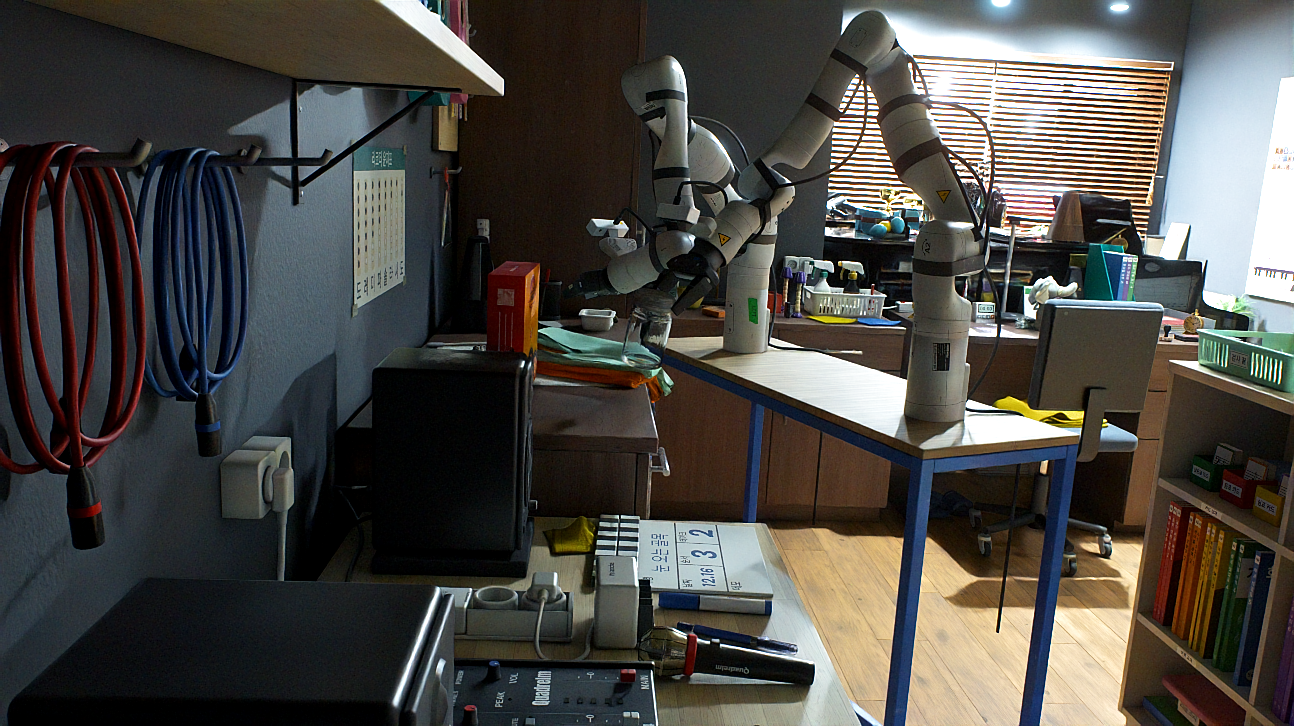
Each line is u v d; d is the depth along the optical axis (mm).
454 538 1275
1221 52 7360
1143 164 7941
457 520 1270
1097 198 4812
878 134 7769
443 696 552
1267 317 6745
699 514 3748
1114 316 3197
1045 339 3209
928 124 1715
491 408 1244
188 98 910
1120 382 3267
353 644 534
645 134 3895
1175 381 2239
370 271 1678
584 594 1242
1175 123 7909
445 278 2558
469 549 1279
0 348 634
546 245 2659
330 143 1401
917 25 7658
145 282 837
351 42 779
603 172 2630
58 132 693
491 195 2625
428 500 1263
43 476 691
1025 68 7716
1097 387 3262
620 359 1973
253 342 1113
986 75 7721
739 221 1809
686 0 3806
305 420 1332
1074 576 3374
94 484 643
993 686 2602
